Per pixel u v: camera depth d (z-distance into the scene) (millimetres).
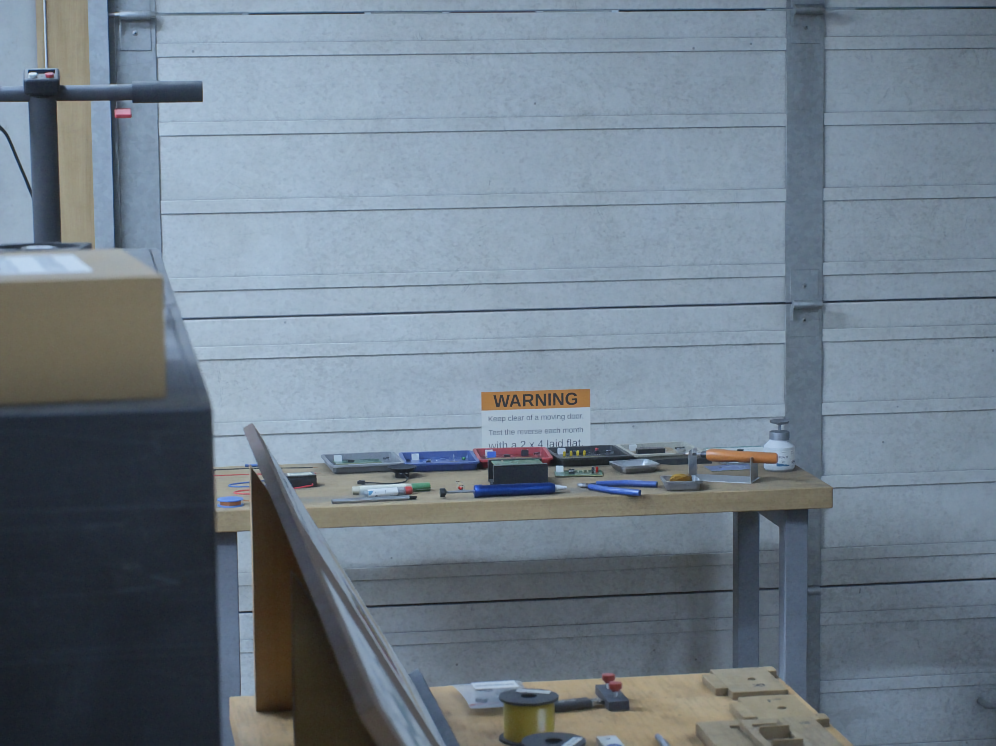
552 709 2518
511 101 4534
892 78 4638
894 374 4711
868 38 4619
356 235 4521
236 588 4065
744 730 2491
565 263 4587
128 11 4378
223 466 4536
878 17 4620
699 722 2533
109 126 4377
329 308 4530
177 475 1416
